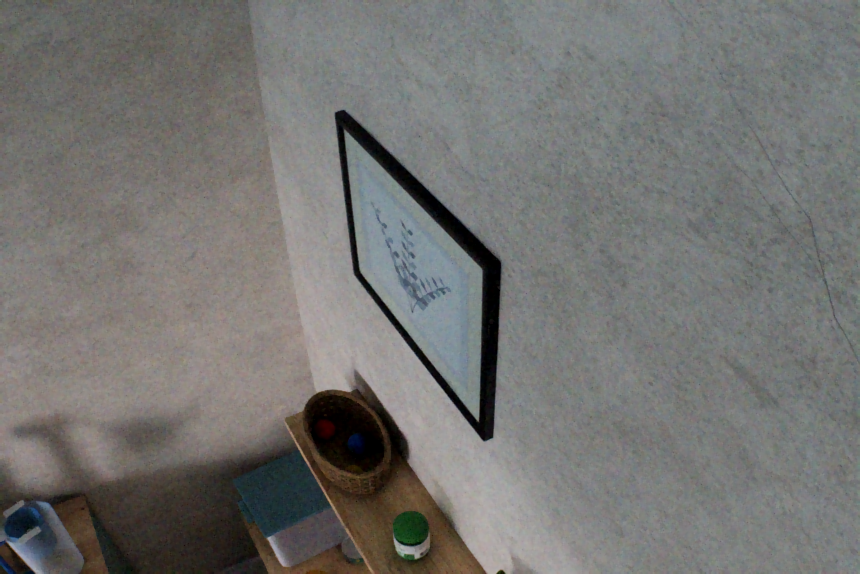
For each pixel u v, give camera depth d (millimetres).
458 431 1180
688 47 480
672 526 701
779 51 408
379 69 965
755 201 475
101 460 1905
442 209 930
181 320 1792
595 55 575
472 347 983
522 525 1073
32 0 1189
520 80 685
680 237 562
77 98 1352
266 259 1822
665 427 663
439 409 1225
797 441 503
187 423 1992
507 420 990
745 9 419
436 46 805
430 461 1379
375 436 1563
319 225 1491
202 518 2252
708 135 495
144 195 1556
